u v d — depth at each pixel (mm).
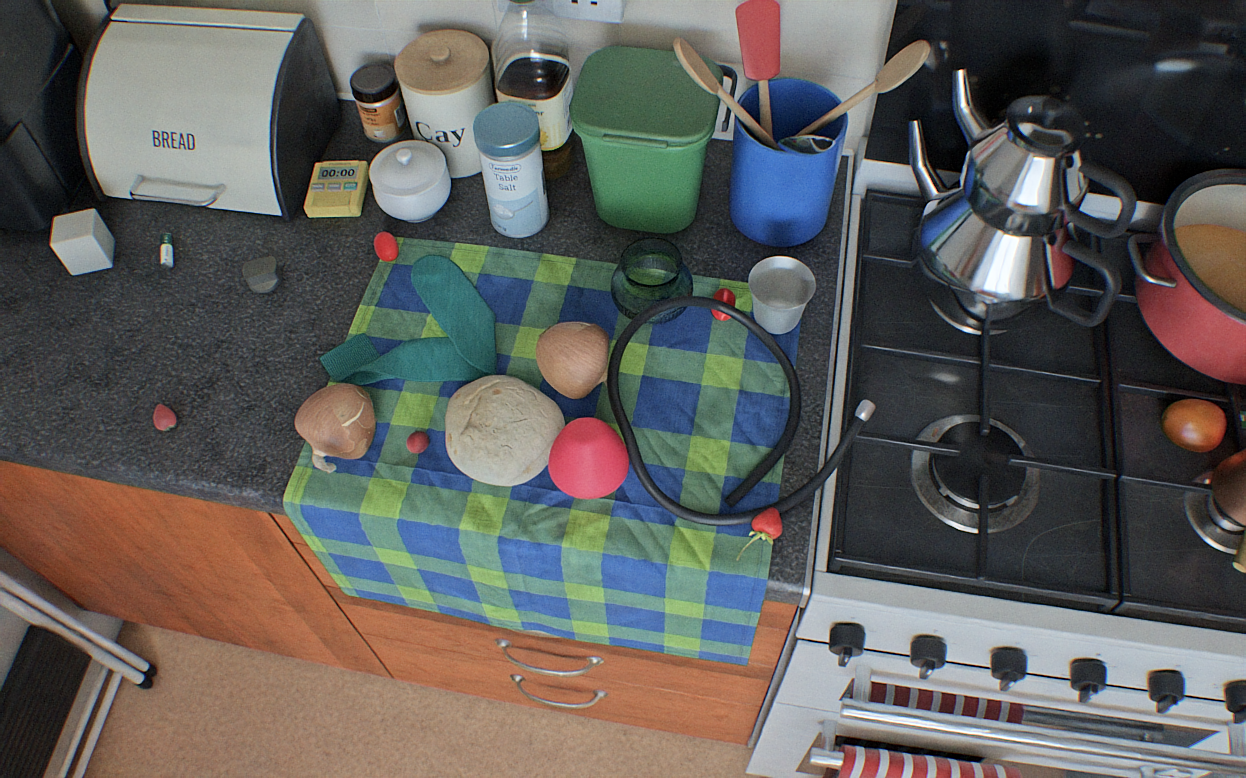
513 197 1158
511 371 1118
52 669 1587
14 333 1168
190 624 1689
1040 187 951
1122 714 1110
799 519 1019
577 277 1182
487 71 1178
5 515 1387
